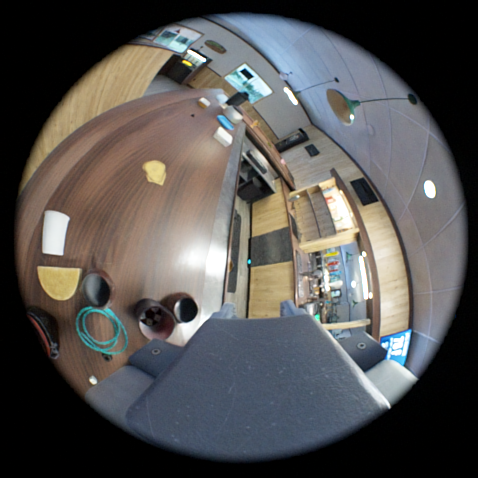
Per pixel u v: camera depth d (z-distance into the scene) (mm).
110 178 209
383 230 1287
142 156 294
